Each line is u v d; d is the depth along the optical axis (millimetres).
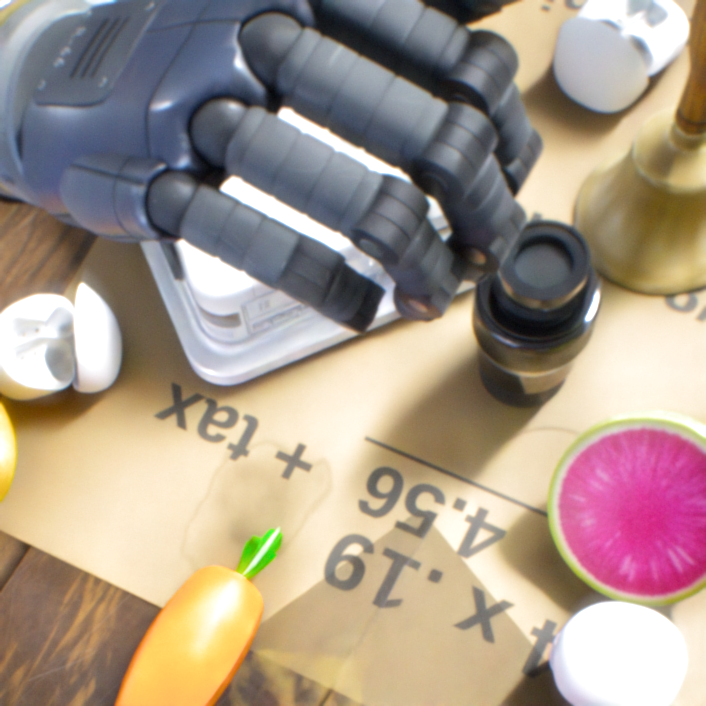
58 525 549
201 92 270
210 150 274
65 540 547
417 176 275
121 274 580
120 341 558
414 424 541
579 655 445
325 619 522
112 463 554
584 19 537
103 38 311
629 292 545
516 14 593
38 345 551
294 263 277
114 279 580
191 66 274
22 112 334
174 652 482
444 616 517
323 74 267
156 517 544
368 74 267
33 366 546
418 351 550
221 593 491
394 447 539
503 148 286
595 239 545
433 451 537
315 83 267
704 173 495
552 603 512
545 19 590
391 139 268
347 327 298
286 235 276
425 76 274
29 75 330
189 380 561
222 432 552
